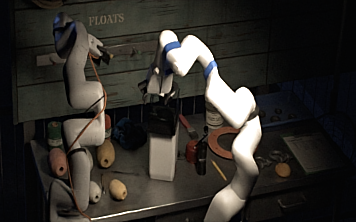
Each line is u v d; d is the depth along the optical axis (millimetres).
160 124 3703
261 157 3980
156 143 3742
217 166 3908
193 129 4140
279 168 3880
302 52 4425
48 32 3879
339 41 4443
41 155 3923
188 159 3928
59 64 3956
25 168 4106
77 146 3111
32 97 3966
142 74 4131
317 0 4343
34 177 4141
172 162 3764
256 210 3895
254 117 3153
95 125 3172
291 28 4346
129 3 3972
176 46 3072
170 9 4060
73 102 3161
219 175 3869
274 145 4100
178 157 3971
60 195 3142
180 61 3049
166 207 3673
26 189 4149
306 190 3960
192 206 3721
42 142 4013
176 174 3857
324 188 3995
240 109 3051
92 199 3614
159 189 3756
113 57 4044
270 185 3836
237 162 3093
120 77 4094
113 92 4109
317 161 3995
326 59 4496
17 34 3829
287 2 4282
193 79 4245
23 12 3802
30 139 4060
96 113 3196
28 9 3808
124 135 4078
